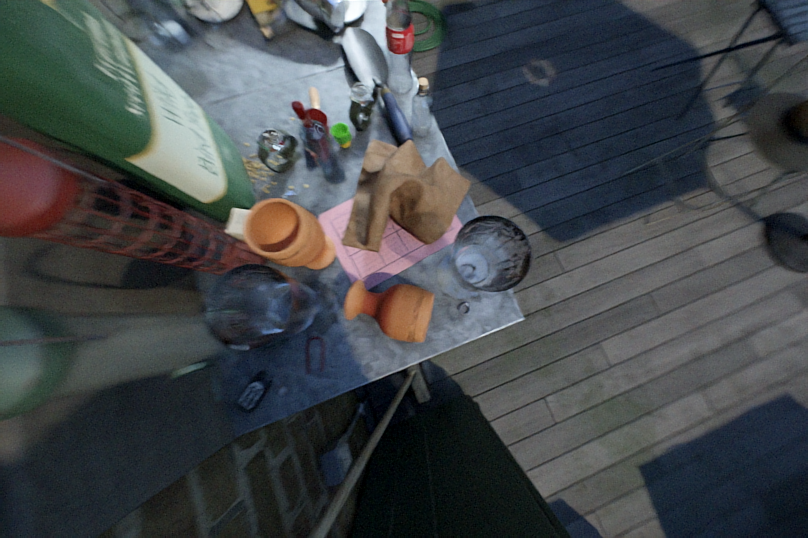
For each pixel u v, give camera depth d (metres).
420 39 1.568
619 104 1.529
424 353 0.395
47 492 0.188
